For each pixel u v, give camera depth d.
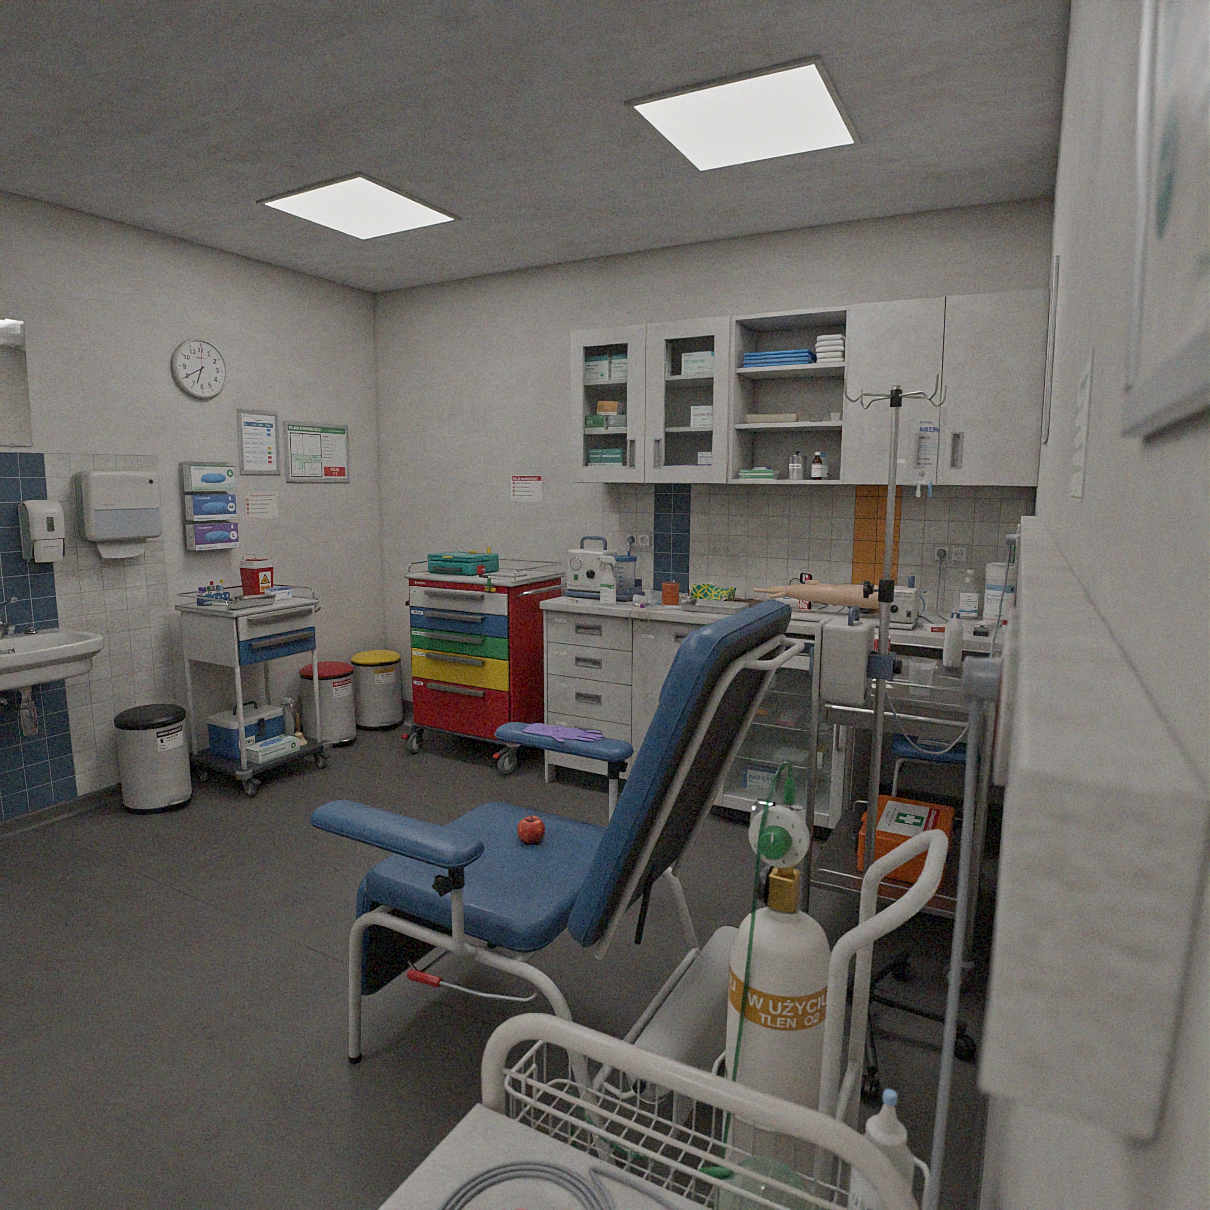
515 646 3.806
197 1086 1.793
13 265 2.935
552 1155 0.756
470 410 4.405
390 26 1.885
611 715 3.531
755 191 2.997
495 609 3.777
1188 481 0.270
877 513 3.418
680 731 1.379
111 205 3.081
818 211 3.206
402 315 4.556
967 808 0.562
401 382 4.622
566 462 4.148
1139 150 0.359
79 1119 1.673
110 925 2.461
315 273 4.185
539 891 1.755
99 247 3.220
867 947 1.075
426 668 4.040
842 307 3.088
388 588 4.879
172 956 2.307
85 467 3.247
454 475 4.517
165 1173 1.546
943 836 0.967
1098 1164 0.305
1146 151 0.350
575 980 2.238
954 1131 1.680
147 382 3.465
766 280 3.524
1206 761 0.216
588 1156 0.755
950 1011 0.544
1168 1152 0.205
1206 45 0.233
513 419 4.274
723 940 1.892
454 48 1.992
